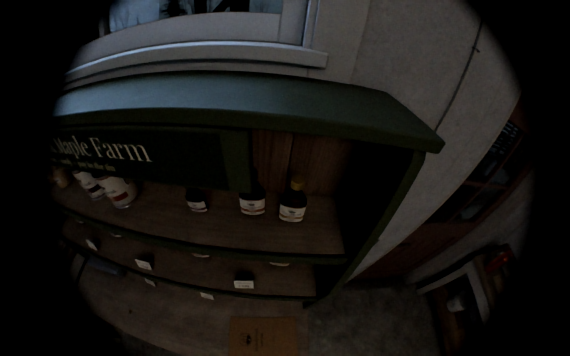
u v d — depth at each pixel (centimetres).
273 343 57.2
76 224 49.3
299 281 54.0
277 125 15.2
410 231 66.0
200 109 14.1
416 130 16.6
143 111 13.8
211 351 50.7
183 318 58.1
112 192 30.7
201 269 52.3
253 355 52.5
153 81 20.3
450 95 27.5
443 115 30.6
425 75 25.7
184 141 16.9
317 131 15.6
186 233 33.8
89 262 54.8
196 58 22.7
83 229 49.2
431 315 129.2
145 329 49.1
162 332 50.9
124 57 20.5
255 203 35.9
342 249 35.7
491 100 26.2
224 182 21.1
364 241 28.5
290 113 14.9
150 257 51.0
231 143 17.2
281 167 39.7
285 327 62.6
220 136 16.6
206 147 17.4
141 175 20.5
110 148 17.2
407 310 136.2
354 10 19.4
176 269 50.4
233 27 26.0
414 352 103.2
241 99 16.3
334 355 108.2
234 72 24.9
